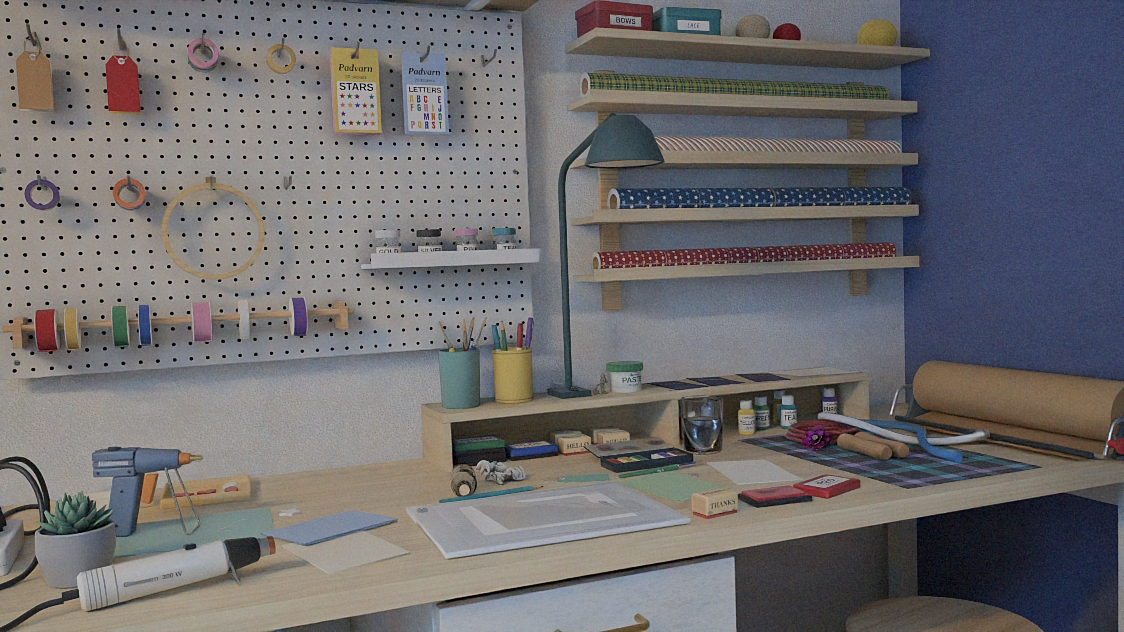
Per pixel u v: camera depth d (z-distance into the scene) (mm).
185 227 1553
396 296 1691
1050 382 1665
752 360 2029
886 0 2124
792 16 2031
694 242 1963
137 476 1276
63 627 962
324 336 1646
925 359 2128
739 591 2042
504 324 1771
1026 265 1866
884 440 1607
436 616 1116
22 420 1509
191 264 1559
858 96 1994
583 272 1870
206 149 1560
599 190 1865
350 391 1705
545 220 1835
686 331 1965
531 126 1815
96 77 1495
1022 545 1914
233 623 995
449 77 1711
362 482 1560
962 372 1846
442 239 1719
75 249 1494
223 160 1571
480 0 1667
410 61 1644
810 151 1940
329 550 1182
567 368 1760
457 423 1755
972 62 1960
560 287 1852
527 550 1159
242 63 1576
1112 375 1710
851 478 1414
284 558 1163
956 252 2028
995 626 1600
